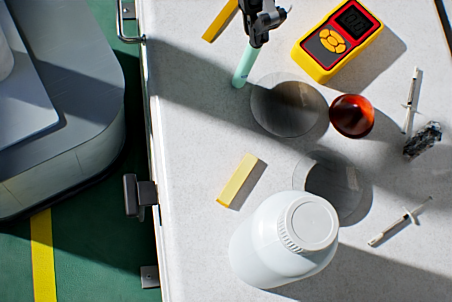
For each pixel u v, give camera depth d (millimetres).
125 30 1434
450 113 803
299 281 683
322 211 497
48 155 989
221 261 676
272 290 674
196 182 704
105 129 1029
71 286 1203
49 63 1048
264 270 547
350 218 722
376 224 725
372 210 731
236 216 698
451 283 715
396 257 715
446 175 768
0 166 967
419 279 710
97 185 1288
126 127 1281
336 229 493
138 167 1320
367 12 799
